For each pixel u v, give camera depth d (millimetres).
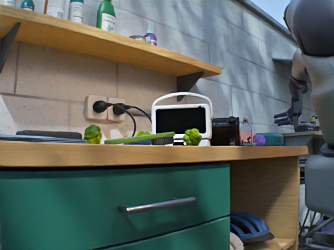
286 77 2454
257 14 2173
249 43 2024
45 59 979
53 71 999
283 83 2390
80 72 1078
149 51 1084
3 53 827
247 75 1953
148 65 1252
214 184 719
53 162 425
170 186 613
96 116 1088
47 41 929
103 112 1111
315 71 365
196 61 1276
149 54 1113
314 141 2807
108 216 500
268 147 912
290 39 2645
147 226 559
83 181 473
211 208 704
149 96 1314
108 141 557
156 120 858
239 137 991
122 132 1194
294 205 1162
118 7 1227
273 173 1238
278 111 2262
